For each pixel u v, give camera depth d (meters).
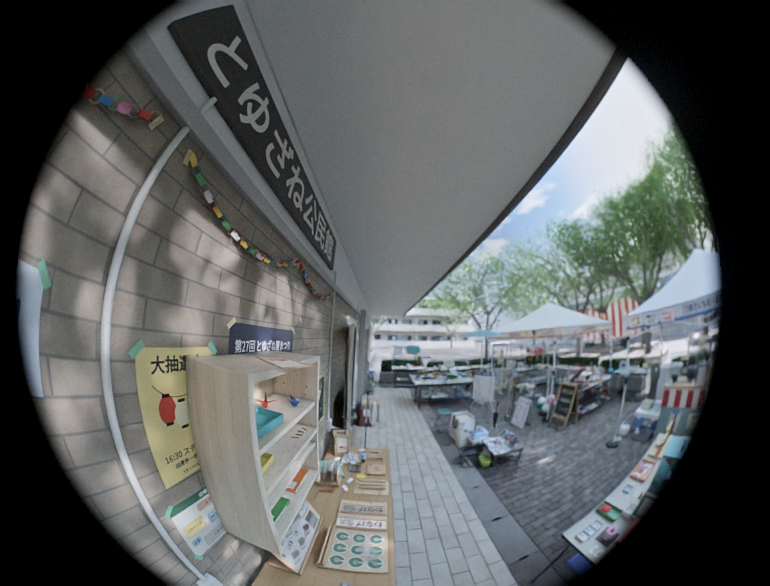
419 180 1.187
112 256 0.147
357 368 4.201
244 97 0.345
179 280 0.336
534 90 0.348
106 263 0.134
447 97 0.565
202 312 0.419
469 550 0.523
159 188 0.227
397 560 0.565
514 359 7.156
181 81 0.127
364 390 5.739
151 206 0.220
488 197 1.228
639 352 2.994
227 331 0.524
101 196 0.089
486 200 1.266
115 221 0.139
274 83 0.476
